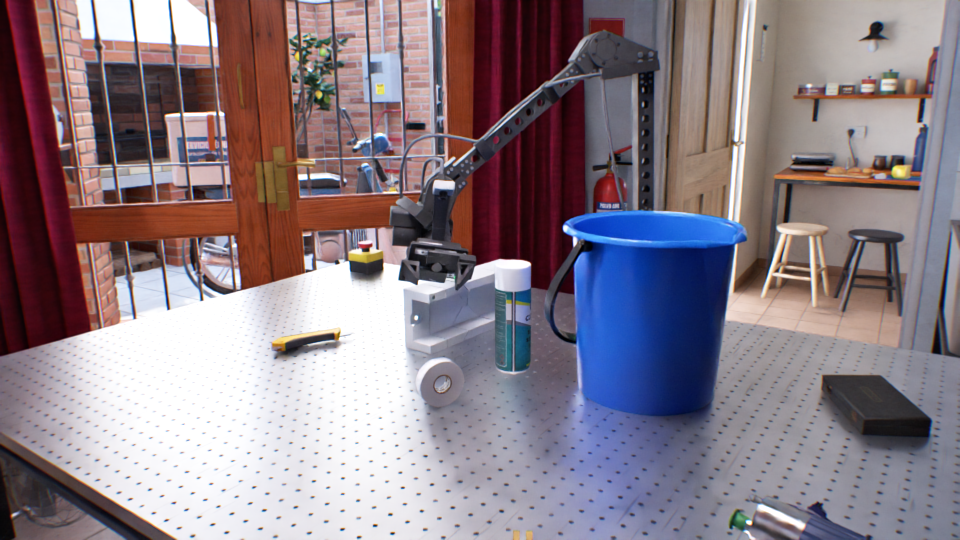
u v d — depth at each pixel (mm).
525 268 1145
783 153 4869
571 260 1003
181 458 913
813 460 888
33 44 2019
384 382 1153
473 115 2370
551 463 891
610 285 990
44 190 2109
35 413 1049
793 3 4636
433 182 1274
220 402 1083
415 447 936
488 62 2367
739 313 4048
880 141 4540
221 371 1207
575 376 1168
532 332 1390
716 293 976
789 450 914
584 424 996
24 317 2167
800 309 4108
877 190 4610
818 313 4028
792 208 4915
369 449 932
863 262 4747
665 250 943
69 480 880
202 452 928
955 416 1002
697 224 1135
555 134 2411
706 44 2873
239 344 1341
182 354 1291
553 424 998
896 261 3934
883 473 856
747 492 819
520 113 1290
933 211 2162
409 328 1297
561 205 2488
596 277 1006
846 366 1194
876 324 3821
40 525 1955
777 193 4391
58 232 2146
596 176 2639
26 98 2040
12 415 1043
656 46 2541
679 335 981
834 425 981
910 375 1152
